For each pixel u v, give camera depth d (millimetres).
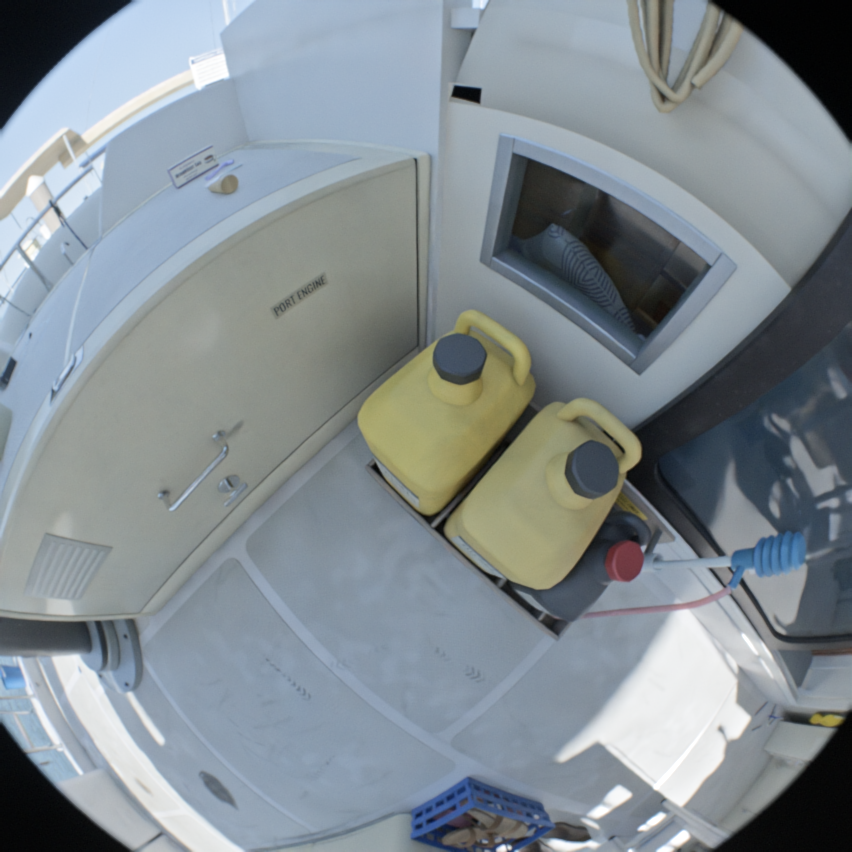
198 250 257
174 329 288
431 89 259
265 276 353
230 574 689
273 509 777
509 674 594
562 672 583
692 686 468
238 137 588
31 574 146
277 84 351
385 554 735
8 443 146
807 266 88
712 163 121
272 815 276
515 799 353
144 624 571
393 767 457
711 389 293
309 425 712
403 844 204
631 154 194
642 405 471
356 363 691
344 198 347
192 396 380
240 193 327
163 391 327
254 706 517
